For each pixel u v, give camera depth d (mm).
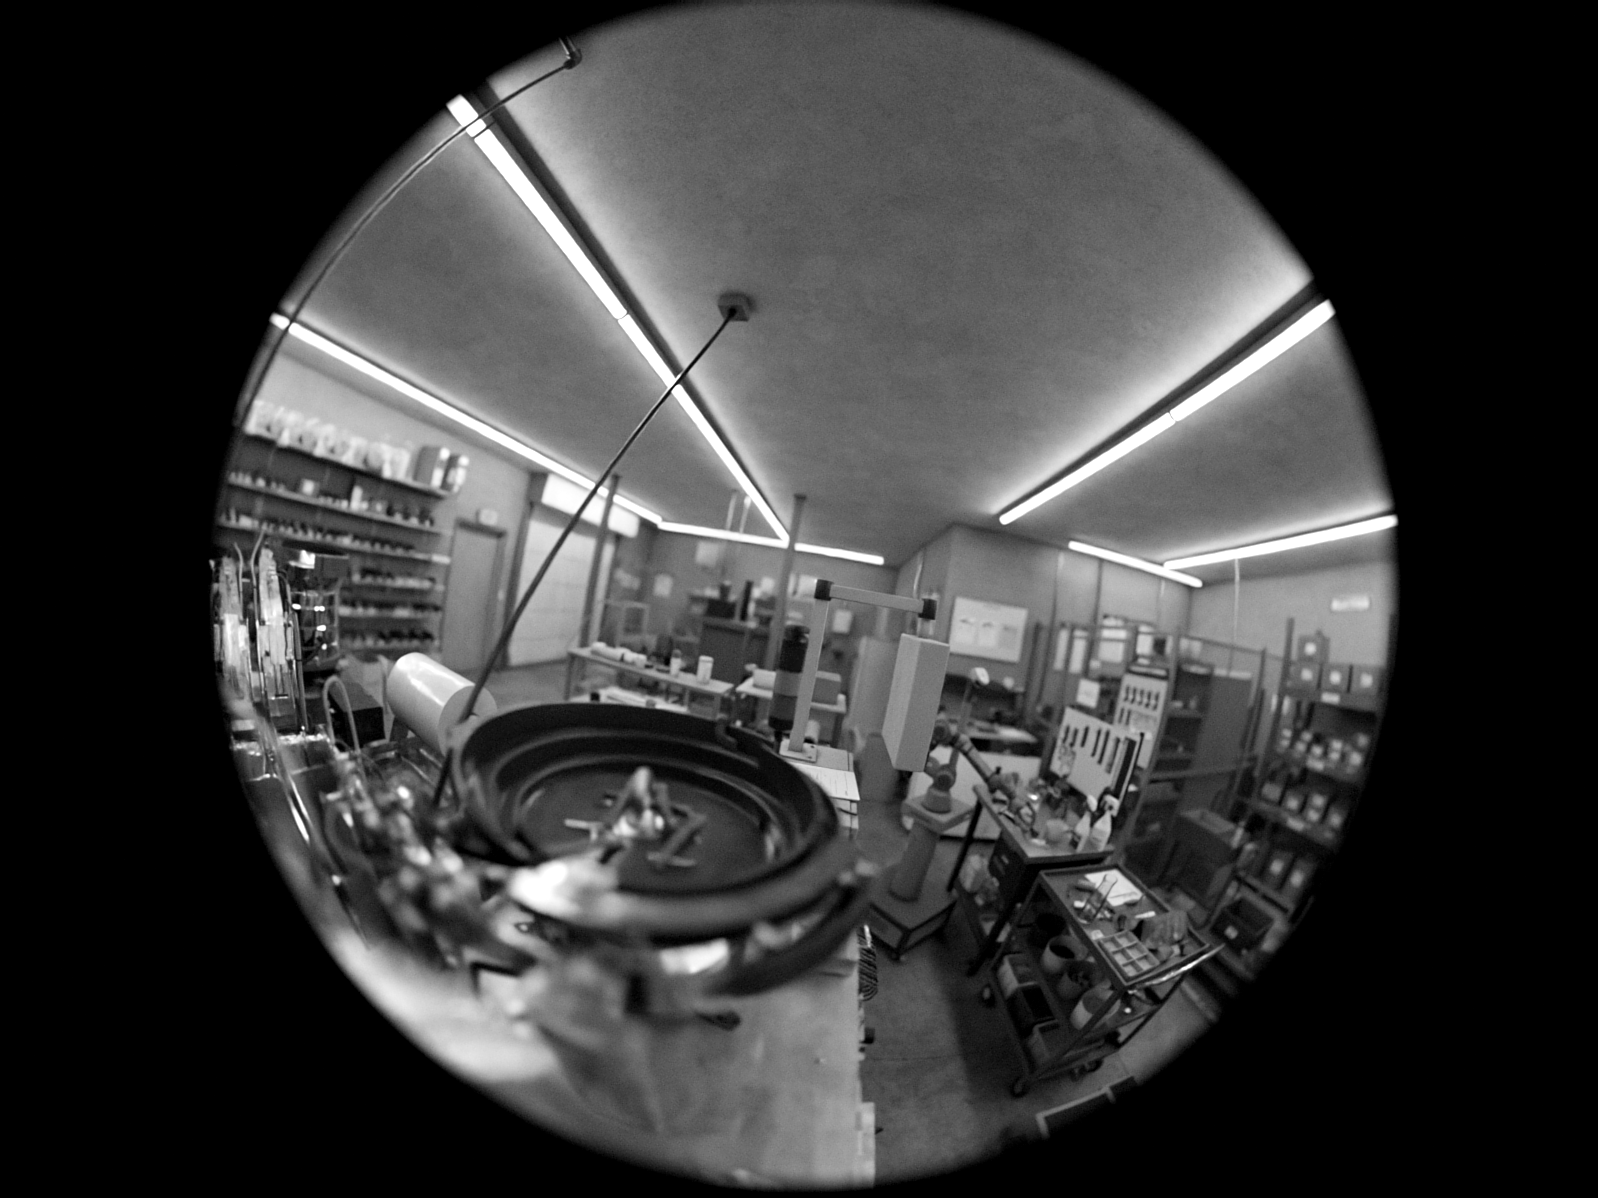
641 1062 129
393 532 2778
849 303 1367
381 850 220
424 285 944
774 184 800
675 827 550
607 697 2685
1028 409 1792
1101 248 678
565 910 211
